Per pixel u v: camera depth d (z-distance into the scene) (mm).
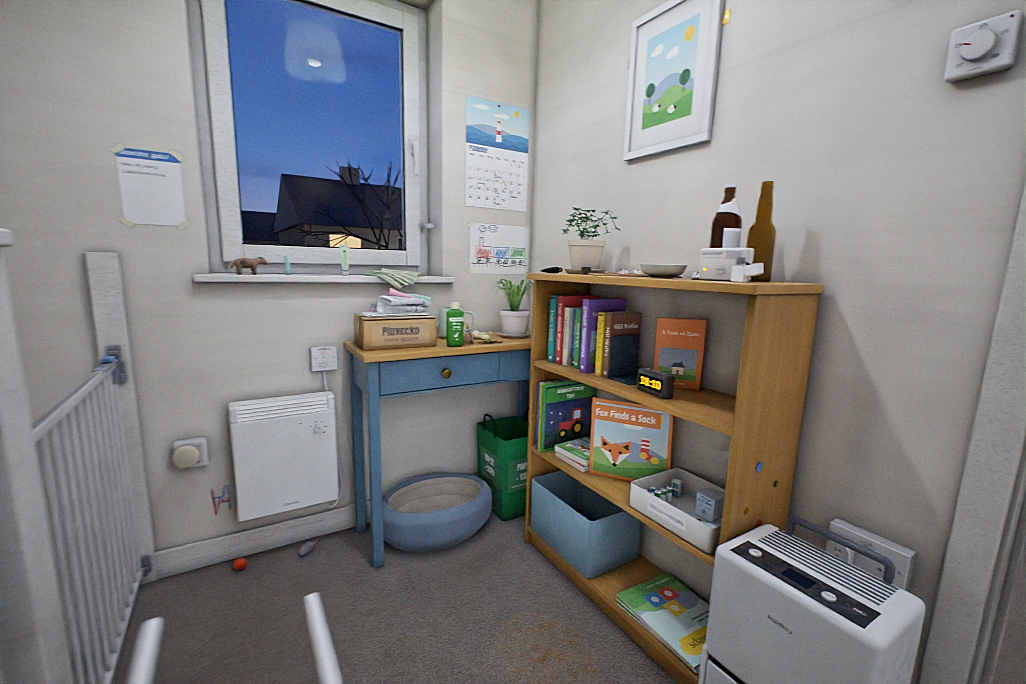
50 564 698
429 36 1801
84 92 1231
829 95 1008
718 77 1229
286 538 1687
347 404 1738
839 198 1005
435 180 1849
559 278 1411
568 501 1790
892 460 956
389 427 1842
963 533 856
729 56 1198
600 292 1648
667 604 1309
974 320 835
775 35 1096
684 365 1275
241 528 1614
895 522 959
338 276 1615
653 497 1182
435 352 1547
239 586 1472
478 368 1660
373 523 1544
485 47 1793
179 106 1338
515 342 1747
